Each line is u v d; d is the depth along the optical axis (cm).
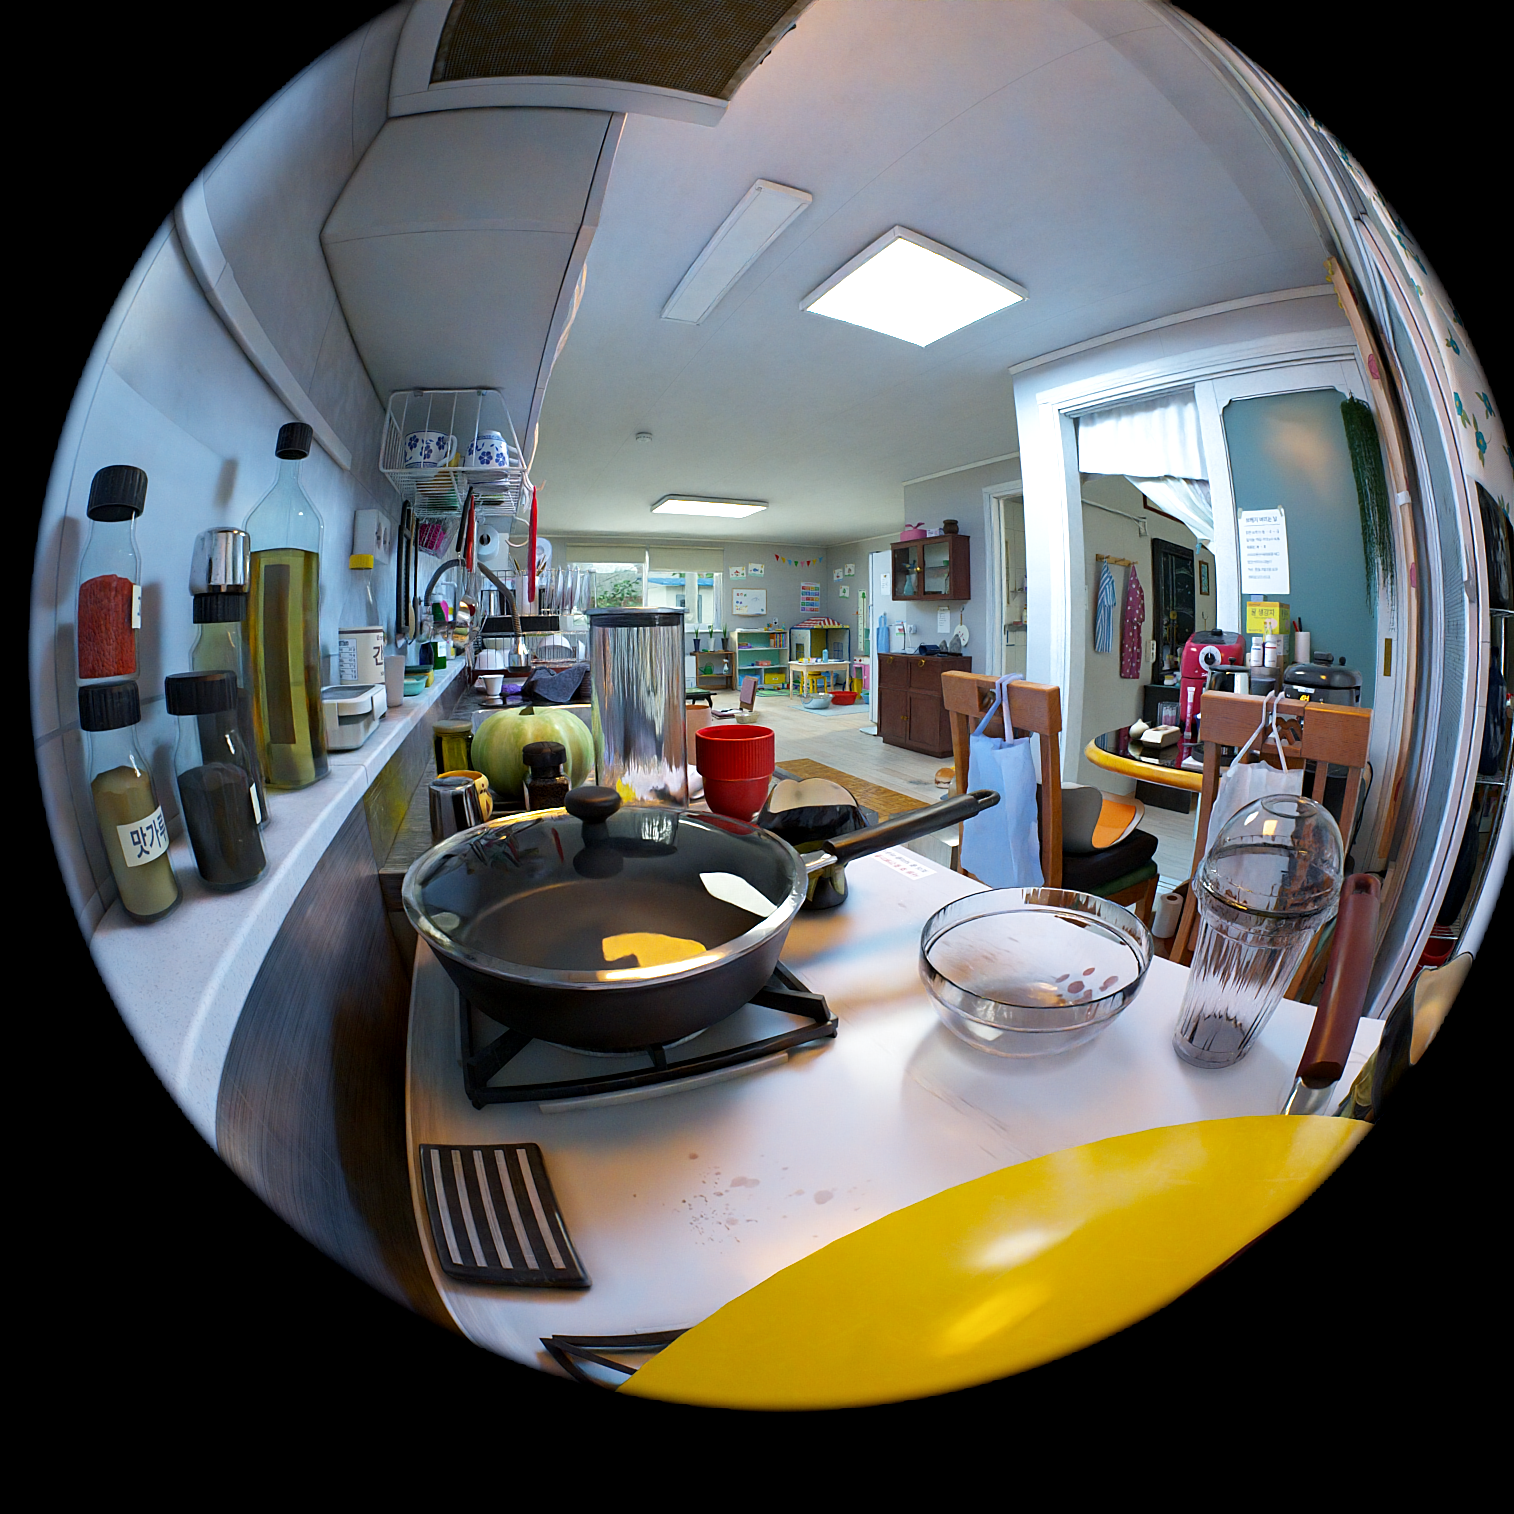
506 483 88.9
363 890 33.2
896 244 144.4
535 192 36.4
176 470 16.6
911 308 186.6
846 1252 6.2
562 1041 21.9
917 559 463.2
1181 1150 6.2
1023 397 239.5
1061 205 114.0
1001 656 420.9
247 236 14.2
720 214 136.3
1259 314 122.8
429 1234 8.6
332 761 37.9
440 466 77.2
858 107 87.3
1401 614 92.4
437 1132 15.9
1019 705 113.2
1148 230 111.8
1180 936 93.6
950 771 353.4
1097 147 82.6
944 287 168.4
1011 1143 17.8
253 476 29.4
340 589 60.1
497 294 48.7
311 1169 7.2
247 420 26.0
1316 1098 5.4
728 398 301.5
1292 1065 14.0
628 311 195.1
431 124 28.6
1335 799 67.1
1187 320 153.5
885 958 37.3
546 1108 19.9
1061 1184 6.8
